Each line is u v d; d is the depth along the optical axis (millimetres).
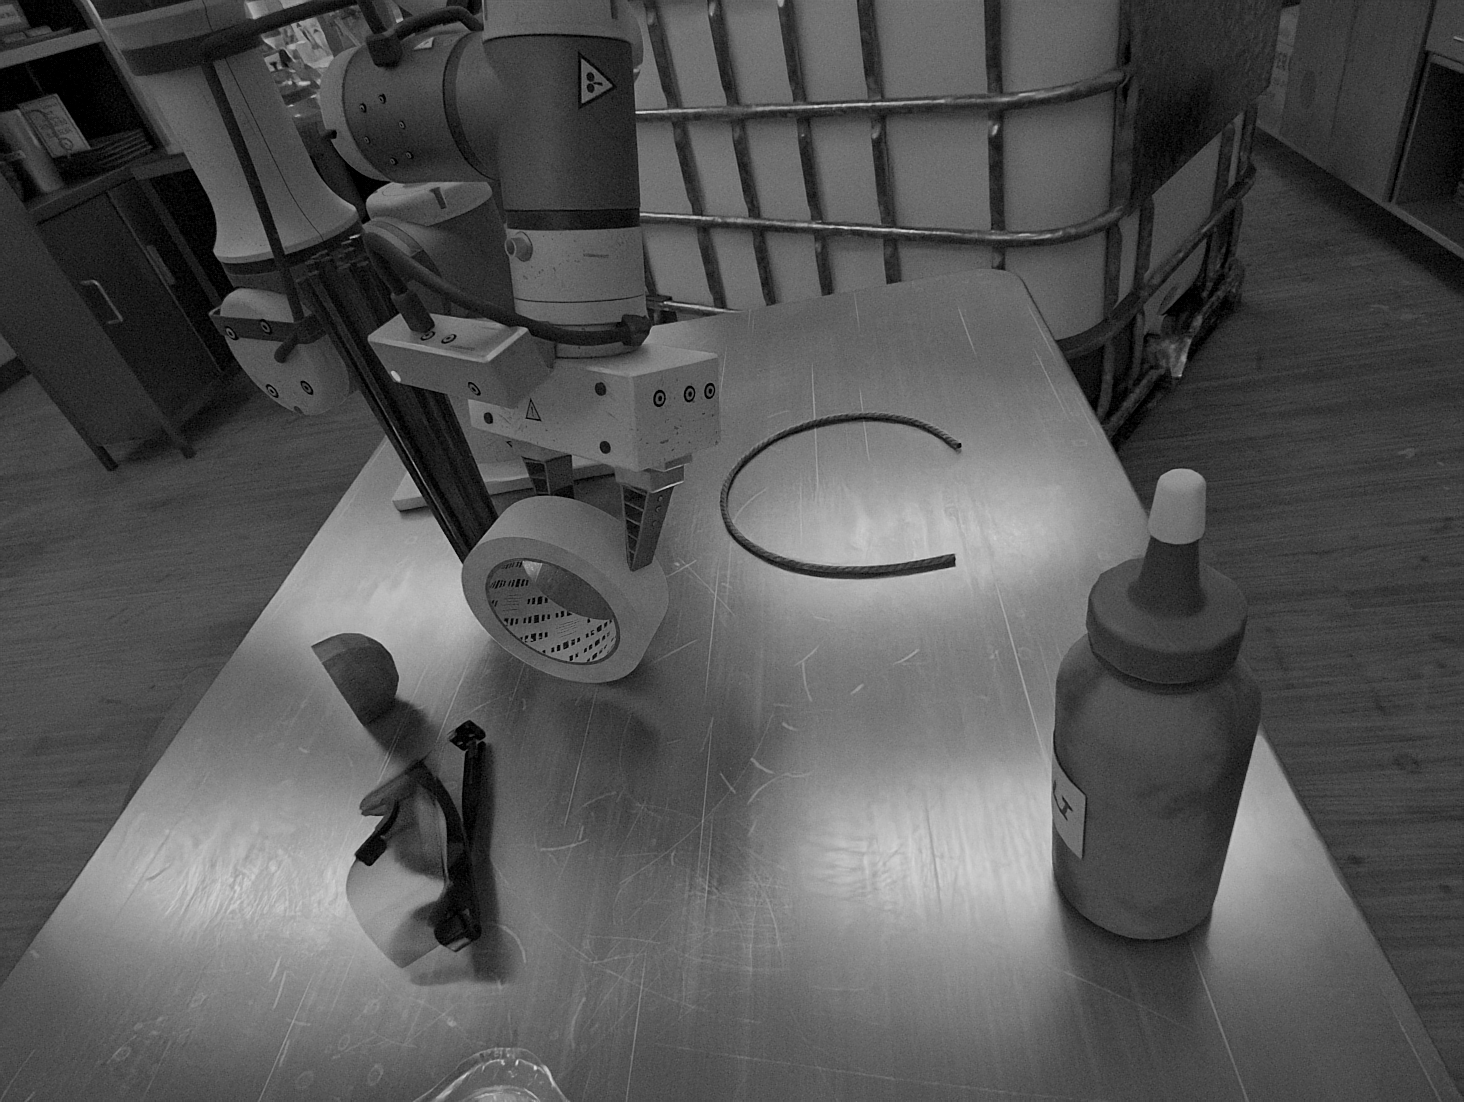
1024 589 502
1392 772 1164
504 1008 371
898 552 551
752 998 353
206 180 517
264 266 533
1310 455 1698
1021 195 1427
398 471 776
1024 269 1501
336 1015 384
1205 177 1798
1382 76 2098
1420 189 2118
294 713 548
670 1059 341
